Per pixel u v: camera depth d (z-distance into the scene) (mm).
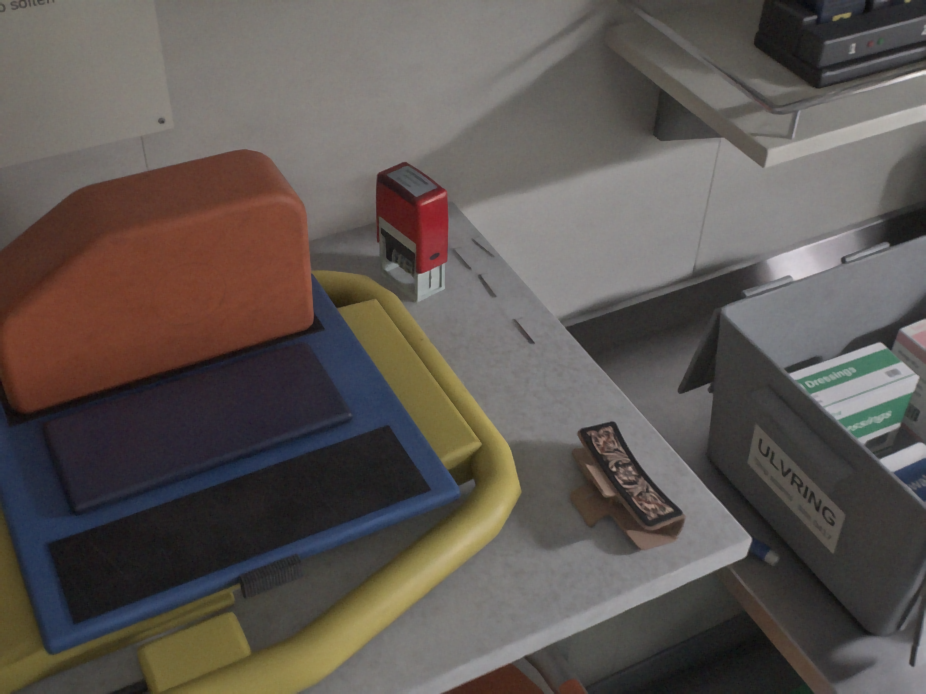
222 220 797
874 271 1225
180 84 927
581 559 818
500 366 964
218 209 794
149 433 804
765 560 1154
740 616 2073
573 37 1088
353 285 973
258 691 692
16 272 783
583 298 1329
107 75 889
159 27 889
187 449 794
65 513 763
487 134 1111
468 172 1129
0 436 812
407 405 863
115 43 877
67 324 789
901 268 1246
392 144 1064
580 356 976
